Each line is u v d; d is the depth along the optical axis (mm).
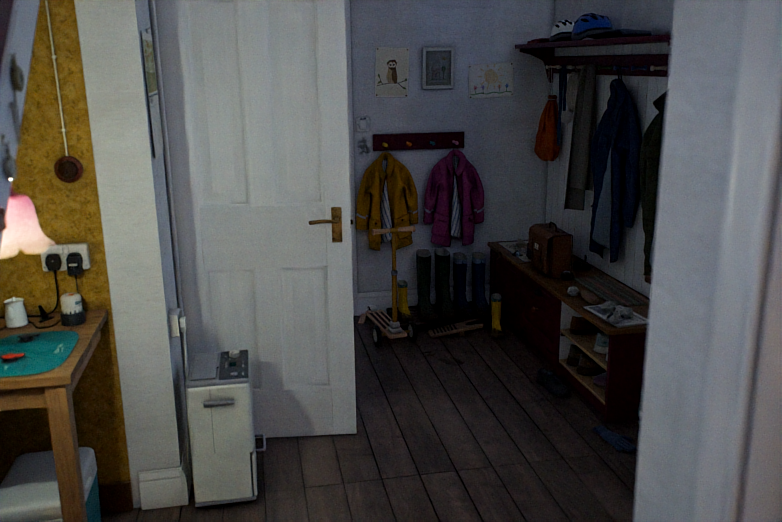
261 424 3377
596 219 4068
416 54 4681
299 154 3083
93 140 2532
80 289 2646
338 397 3367
